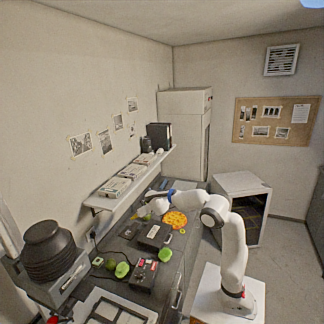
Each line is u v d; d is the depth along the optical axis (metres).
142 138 1.892
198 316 1.091
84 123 1.171
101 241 1.425
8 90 0.777
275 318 1.652
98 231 1.405
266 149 2.429
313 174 2.337
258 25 1.587
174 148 2.248
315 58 1.906
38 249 0.572
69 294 0.666
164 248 1.398
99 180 1.356
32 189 0.912
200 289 1.227
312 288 1.854
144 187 2.049
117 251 1.402
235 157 2.625
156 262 1.217
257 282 1.243
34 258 0.568
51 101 0.955
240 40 2.079
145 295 1.105
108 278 1.211
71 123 1.082
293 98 2.098
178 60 2.403
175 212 1.728
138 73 1.695
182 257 1.468
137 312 0.982
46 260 0.575
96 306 1.022
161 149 1.866
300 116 2.139
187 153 2.209
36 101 0.886
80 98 1.123
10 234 0.718
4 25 0.741
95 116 1.253
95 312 1.005
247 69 2.161
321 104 2.034
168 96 2.023
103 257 1.363
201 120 1.995
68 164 1.092
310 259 2.133
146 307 1.047
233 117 2.425
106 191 1.244
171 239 1.471
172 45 2.297
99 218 1.400
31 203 0.914
